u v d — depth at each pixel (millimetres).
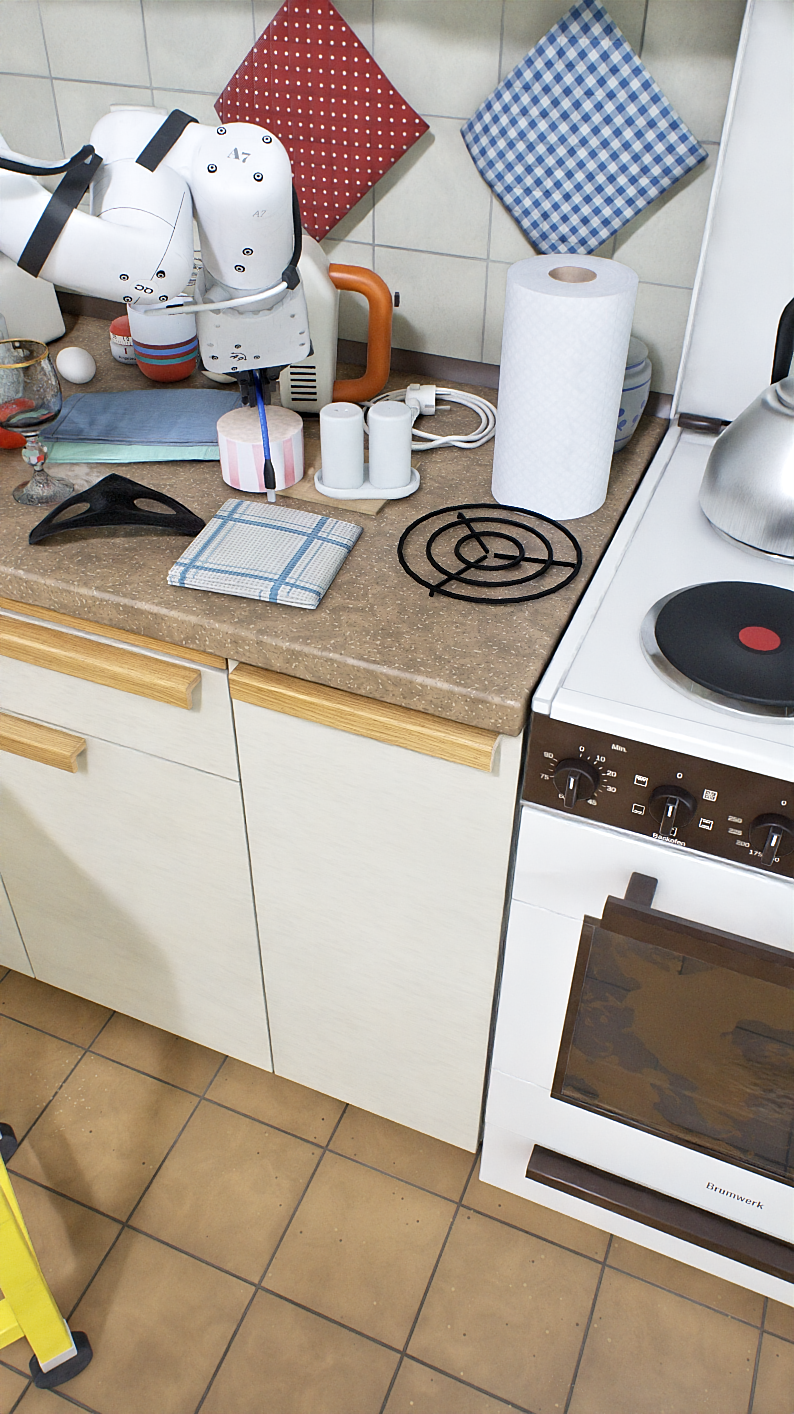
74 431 1253
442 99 1219
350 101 1218
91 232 742
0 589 1077
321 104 1232
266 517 1104
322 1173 1498
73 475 1201
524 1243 1427
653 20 1096
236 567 1034
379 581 1042
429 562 1068
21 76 1403
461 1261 1409
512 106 1159
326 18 1177
